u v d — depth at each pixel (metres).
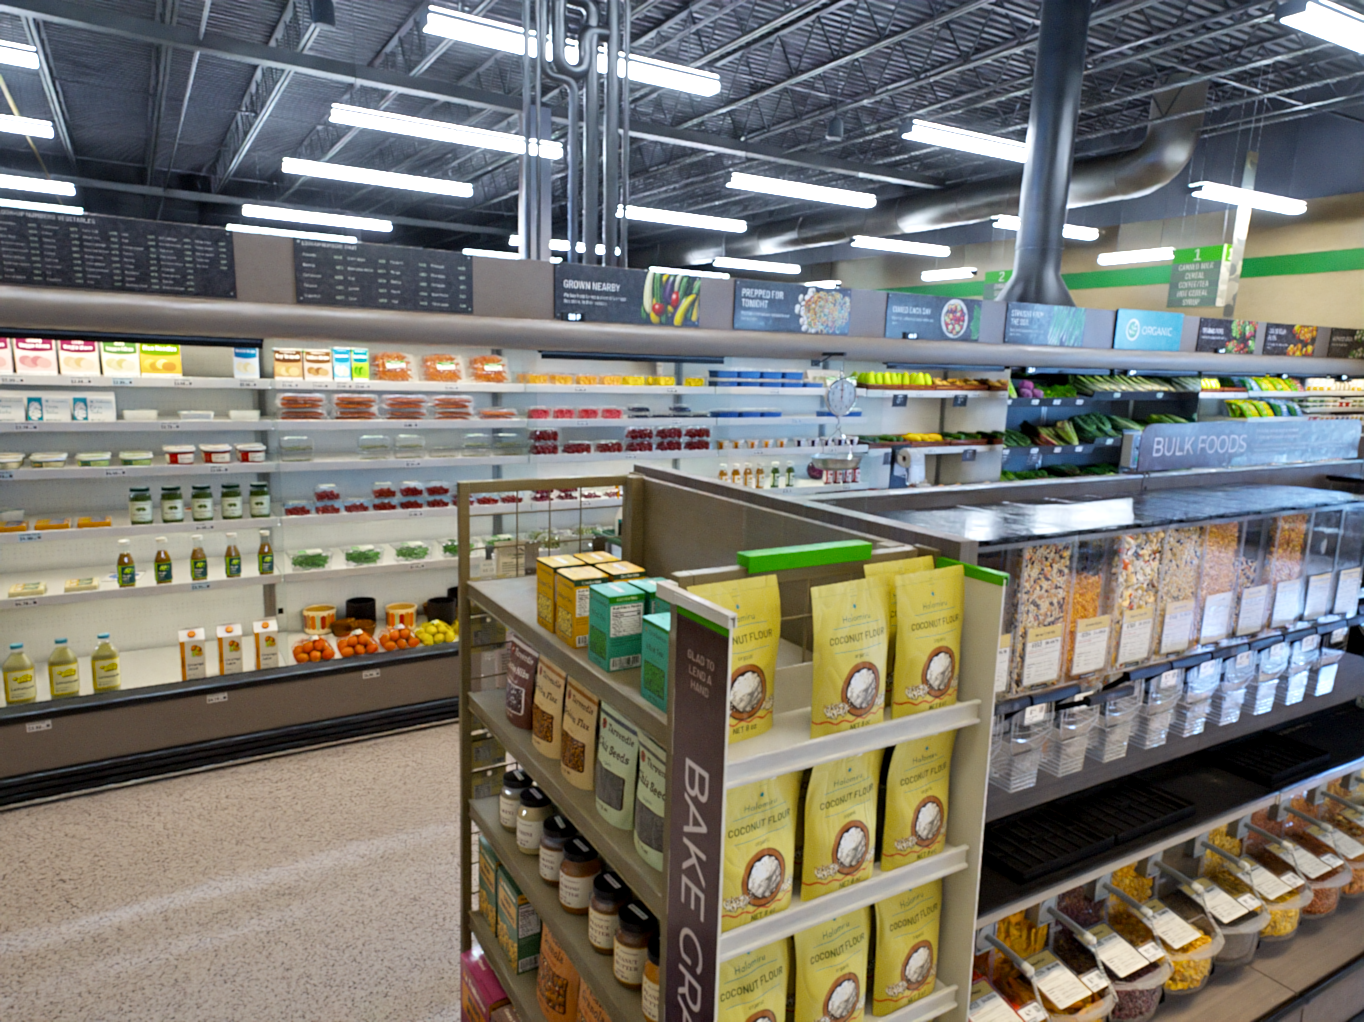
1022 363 6.349
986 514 1.897
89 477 3.719
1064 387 7.182
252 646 4.435
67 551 4.136
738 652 1.151
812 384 5.717
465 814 2.071
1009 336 6.593
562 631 1.579
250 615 4.577
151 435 4.228
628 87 5.584
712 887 1.092
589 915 1.557
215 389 4.332
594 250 5.613
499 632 2.075
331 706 4.066
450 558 4.513
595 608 1.454
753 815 1.142
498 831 1.930
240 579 4.022
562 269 4.699
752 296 5.353
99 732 3.612
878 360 5.657
